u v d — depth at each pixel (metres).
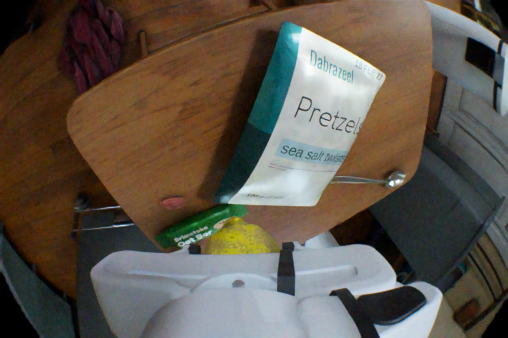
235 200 0.294
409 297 0.077
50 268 1.071
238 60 0.228
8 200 0.718
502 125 0.957
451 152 1.139
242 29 0.210
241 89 0.246
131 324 0.109
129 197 0.268
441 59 0.759
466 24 0.561
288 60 0.212
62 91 0.668
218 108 0.249
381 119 0.344
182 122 0.244
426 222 0.926
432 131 1.260
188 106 0.236
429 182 0.928
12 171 0.680
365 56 0.272
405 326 0.061
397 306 0.074
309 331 0.060
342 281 0.129
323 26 0.233
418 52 0.296
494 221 1.131
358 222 1.928
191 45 0.203
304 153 0.258
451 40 0.649
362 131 0.343
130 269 0.143
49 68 0.589
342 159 0.294
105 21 0.557
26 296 0.650
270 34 0.222
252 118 0.239
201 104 0.240
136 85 0.204
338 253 0.172
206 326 0.059
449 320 1.426
